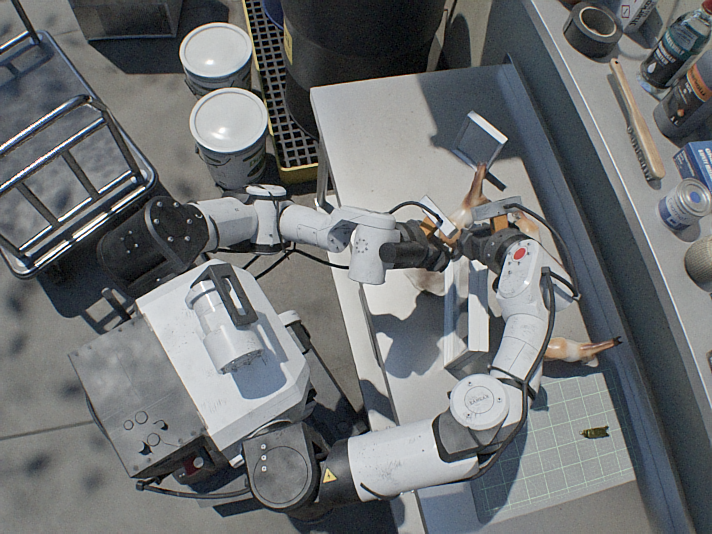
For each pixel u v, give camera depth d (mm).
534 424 1255
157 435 706
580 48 1040
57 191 1969
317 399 1902
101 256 846
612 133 984
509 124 1553
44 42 2213
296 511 703
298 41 1846
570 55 1044
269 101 2365
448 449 676
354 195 1421
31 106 2091
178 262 807
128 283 870
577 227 1422
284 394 758
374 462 698
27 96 2106
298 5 1689
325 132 1481
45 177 1985
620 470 1233
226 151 2024
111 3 2355
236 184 2307
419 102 1547
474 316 1112
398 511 1769
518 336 771
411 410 1244
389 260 891
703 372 834
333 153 1459
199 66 2164
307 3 1642
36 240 1827
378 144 1483
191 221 854
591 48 1027
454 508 1175
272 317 824
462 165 1486
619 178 953
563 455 1235
